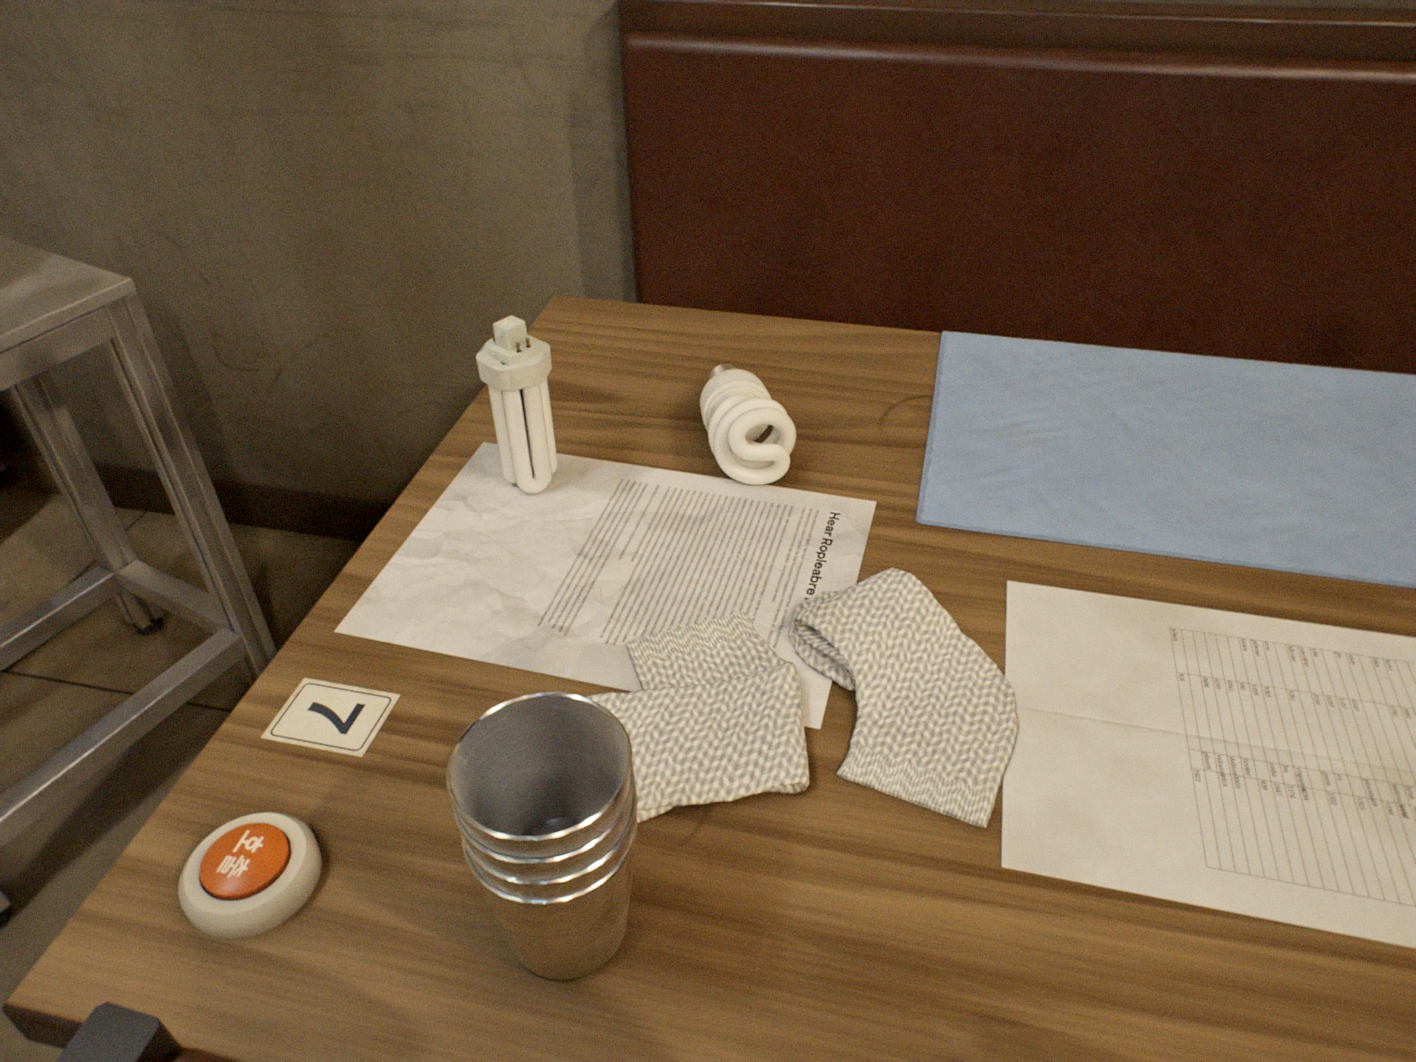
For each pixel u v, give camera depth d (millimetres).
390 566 676
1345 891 486
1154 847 506
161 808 532
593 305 961
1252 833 511
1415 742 554
